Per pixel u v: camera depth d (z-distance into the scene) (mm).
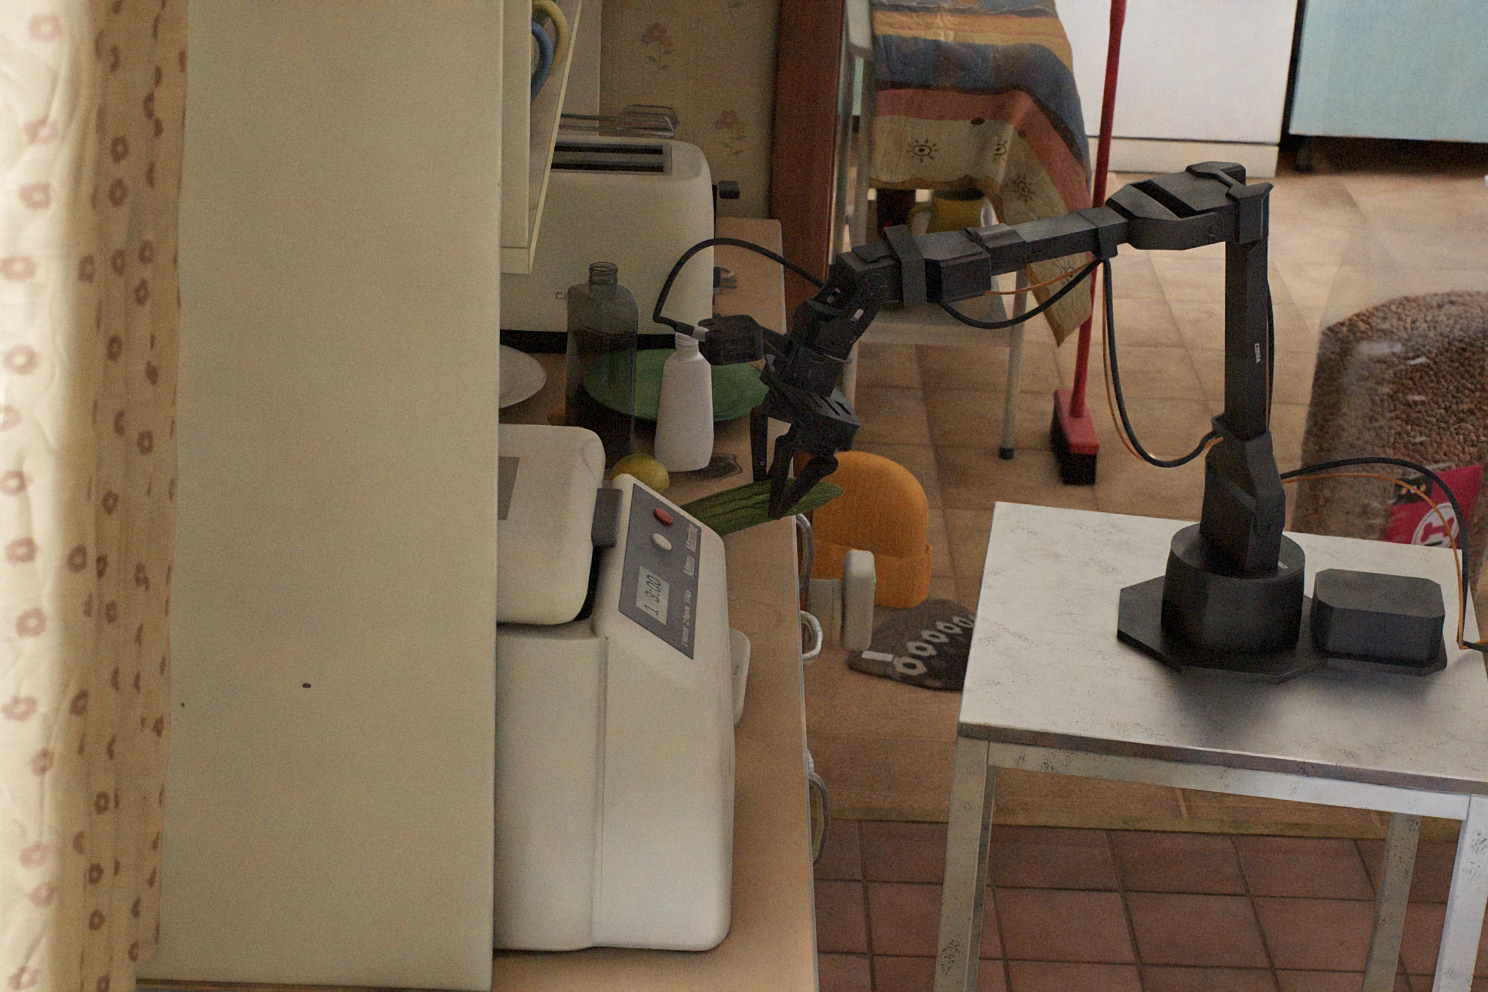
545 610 1761
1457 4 6180
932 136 4539
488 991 1838
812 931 1926
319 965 1827
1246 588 2522
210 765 1765
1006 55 4492
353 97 1587
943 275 2298
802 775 2113
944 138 4546
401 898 1807
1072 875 3615
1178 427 4997
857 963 3410
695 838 1832
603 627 1773
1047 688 2484
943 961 2524
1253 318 2451
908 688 4057
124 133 1201
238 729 1755
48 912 1257
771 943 1904
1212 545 2580
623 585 1822
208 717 1751
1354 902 3588
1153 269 5762
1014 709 2446
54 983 1274
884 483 4241
